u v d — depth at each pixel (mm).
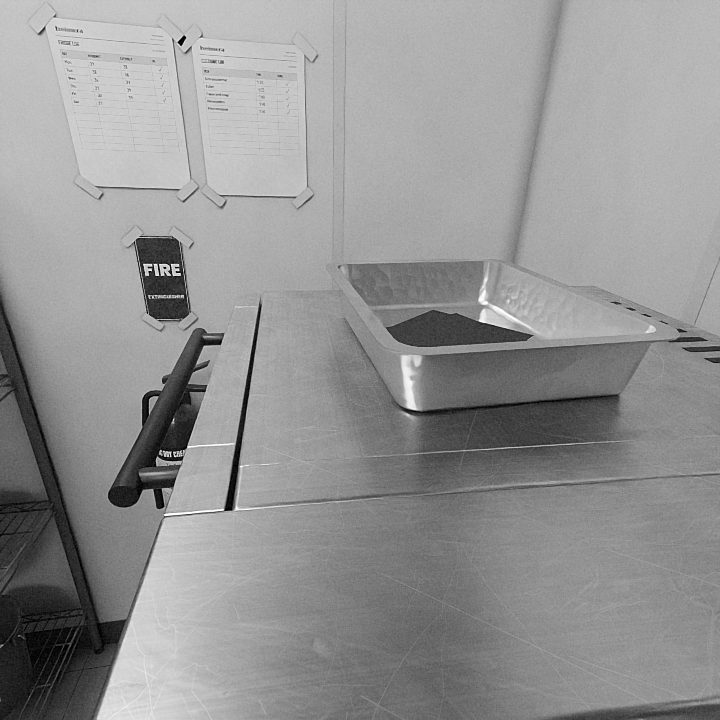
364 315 409
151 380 1161
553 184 990
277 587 224
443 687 185
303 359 475
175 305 1087
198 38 884
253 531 257
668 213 702
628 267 783
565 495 292
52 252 1005
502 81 993
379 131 997
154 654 195
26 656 1195
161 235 1021
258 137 966
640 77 751
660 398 416
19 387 1090
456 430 357
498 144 1045
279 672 189
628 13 776
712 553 254
